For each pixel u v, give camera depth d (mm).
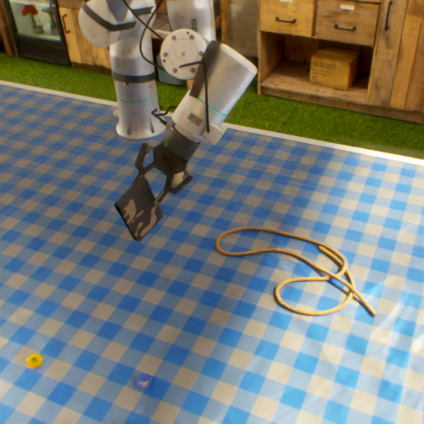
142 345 1054
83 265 1236
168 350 1042
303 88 3573
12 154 1624
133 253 1262
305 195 1411
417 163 1512
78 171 1539
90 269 1225
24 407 958
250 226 1309
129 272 1213
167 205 1400
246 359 1020
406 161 1522
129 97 1594
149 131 1664
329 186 1438
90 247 1284
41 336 1081
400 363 1000
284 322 1085
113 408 950
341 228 1303
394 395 949
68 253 1270
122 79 1558
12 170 1556
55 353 1047
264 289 1157
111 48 1545
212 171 1514
